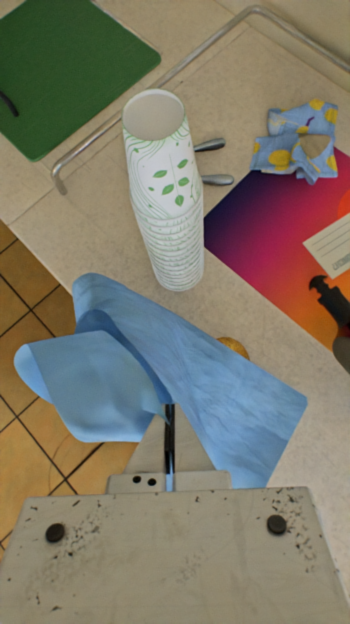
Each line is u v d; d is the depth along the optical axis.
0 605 0.115
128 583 0.119
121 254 0.660
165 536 0.131
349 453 0.549
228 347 0.569
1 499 1.481
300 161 0.647
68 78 0.764
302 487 0.145
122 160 0.713
